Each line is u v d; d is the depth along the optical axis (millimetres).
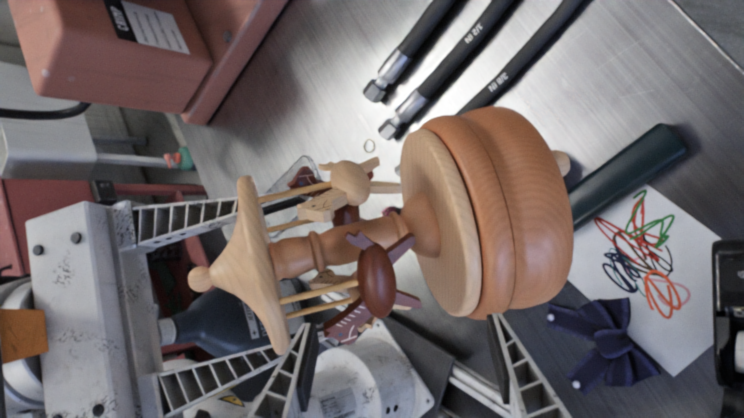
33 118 874
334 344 780
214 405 524
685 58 492
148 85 885
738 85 466
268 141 903
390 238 250
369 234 249
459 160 223
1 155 2460
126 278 300
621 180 512
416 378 664
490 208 214
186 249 2383
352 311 230
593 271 549
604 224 541
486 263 219
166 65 866
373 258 218
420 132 247
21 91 2213
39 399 293
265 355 271
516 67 587
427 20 655
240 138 956
